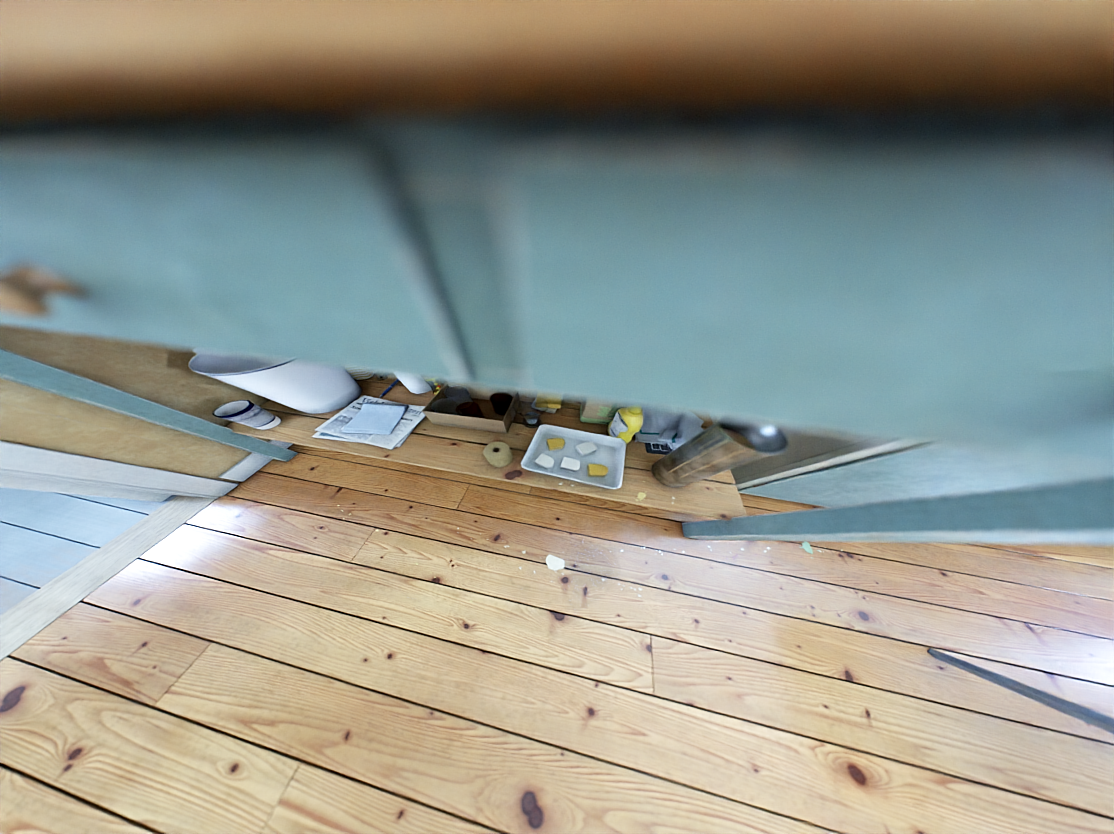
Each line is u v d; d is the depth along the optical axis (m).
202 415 0.681
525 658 0.511
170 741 0.427
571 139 0.053
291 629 0.536
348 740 0.431
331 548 0.657
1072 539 0.199
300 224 0.073
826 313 0.068
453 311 0.102
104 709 0.451
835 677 0.509
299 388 0.635
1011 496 0.216
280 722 0.444
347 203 0.065
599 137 0.052
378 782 0.401
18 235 0.098
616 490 0.581
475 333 0.111
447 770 0.411
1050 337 0.063
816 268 0.059
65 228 0.090
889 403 0.093
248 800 0.387
